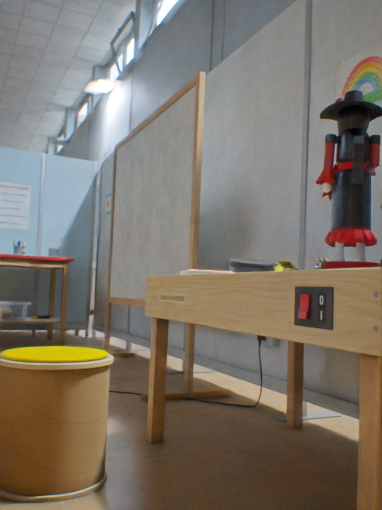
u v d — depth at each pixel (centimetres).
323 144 192.9
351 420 195.9
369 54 173.6
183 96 250.1
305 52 206.1
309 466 140.5
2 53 1062.1
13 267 446.7
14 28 955.0
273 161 222.9
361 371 78.0
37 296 468.0
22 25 943.0
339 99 99.5
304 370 194.5
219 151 270.7
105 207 477.3
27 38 993.2
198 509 109.6
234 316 110.2
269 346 216.6
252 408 209.0
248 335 232.4
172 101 261.0
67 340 451.1
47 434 111.3
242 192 245.7
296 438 167.8
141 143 305.1
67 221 483.4
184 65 644.5
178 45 667.5
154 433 155.7
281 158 217.5
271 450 153.6
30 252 467.4
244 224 241.9
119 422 178.8
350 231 92.1
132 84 843.4
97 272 489.1
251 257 234.2
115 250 341.6
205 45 590.7
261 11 480.9
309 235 196.7
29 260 399.2
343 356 175.9
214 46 568.7
